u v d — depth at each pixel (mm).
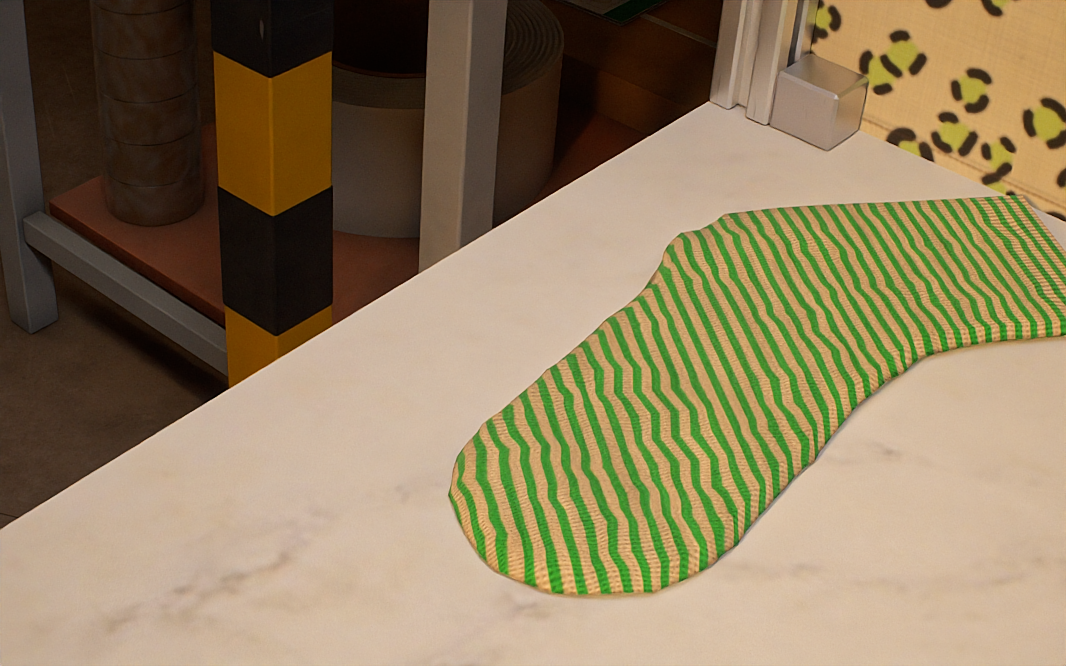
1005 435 539
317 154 1172
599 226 622
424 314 570
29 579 456
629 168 658
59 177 2006
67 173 2014
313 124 1153
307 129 1150
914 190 661
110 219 1657
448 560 476
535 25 1740
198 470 499
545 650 451
